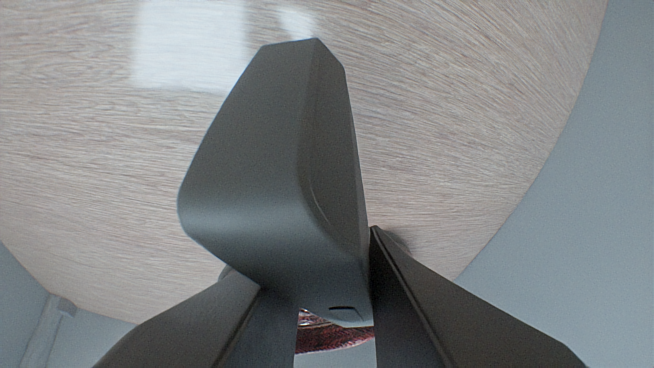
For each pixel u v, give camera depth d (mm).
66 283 237
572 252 251
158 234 224
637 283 121
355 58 171
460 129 236
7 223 130
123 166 168
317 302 58
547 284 284
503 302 367
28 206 138
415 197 282
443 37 171
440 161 257
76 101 117
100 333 284
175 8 113
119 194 181
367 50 169
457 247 404
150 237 223
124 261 236
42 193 141
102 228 197
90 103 124
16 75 71
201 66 145
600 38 183
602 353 132
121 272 248
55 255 194
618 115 179
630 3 109
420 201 289
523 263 349
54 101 105
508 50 188
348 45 163
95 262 225
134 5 99
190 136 174
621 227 169
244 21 135
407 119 214
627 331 110
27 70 76
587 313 187
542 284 294
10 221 131
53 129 117
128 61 122
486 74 201
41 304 205
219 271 284
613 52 166
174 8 113
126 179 176
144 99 144
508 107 234
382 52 172
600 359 130
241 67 155
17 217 135
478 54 186
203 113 167
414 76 190
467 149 257
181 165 186
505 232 407
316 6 141
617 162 186
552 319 248
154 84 140
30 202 137
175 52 133
